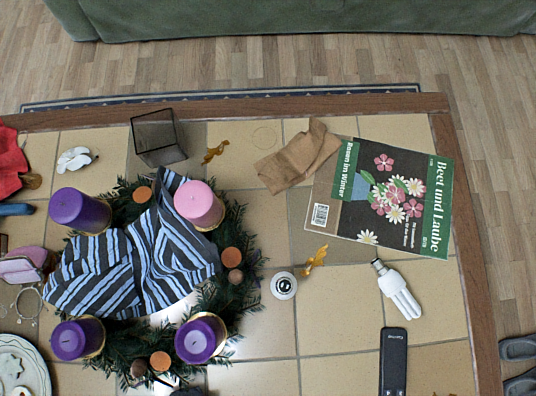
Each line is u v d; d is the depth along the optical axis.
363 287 0.580
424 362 0.543
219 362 0.507
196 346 0.415
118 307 0.511
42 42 1.423
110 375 0.521
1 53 1.404
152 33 1.336
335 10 1.226
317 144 0.607
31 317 0.538
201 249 0.527
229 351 0.512
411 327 0.561
